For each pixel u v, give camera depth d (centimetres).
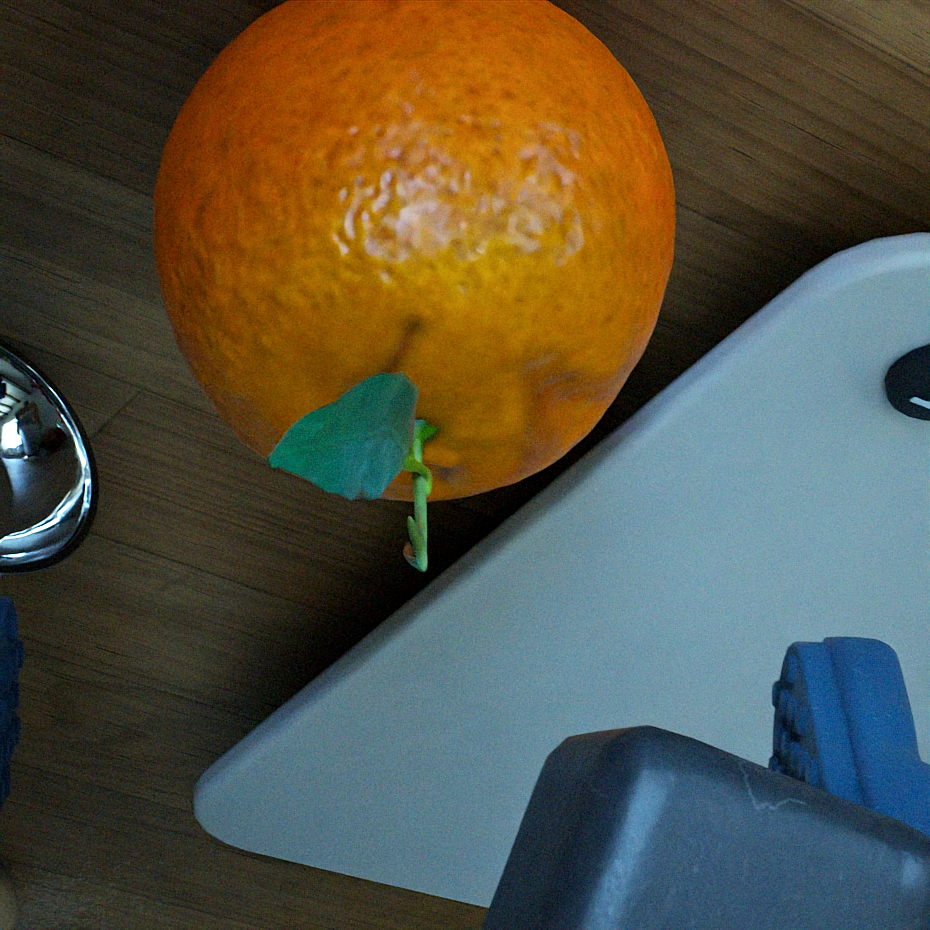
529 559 43.5
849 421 41.1
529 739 48.7
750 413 40.7
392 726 47.8
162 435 42.7
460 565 44.1
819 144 38.4
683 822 12.9
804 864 13.0
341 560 46.4
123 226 38.2
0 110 35.9
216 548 45.6
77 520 39.3
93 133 36.5
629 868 12.8
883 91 37.6
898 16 36.3
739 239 40.1
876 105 37.8
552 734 48.6
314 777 49.1
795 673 26.1
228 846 55.3
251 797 49.6
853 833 13.2
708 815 12.9
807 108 37.7
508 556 43.4
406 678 46.4
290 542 45.7
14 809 53.1
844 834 13.1
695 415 40.6
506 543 43.2
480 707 47.5
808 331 39.1
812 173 38.9
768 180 39.0
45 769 51.8
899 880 13.2
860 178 39.2
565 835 13.1
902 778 24.4
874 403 40.8
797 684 26.0
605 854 12.8
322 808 50.2
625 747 13.0
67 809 53.3
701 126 37.8
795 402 40.6
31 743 50.8
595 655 46.3
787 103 37.6
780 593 45.2
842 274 38.2
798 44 36.6
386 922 59.2
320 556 46.2
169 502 44.3
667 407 40.6
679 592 44.9
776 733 26.6
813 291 38.5
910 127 38.3
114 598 46.7
